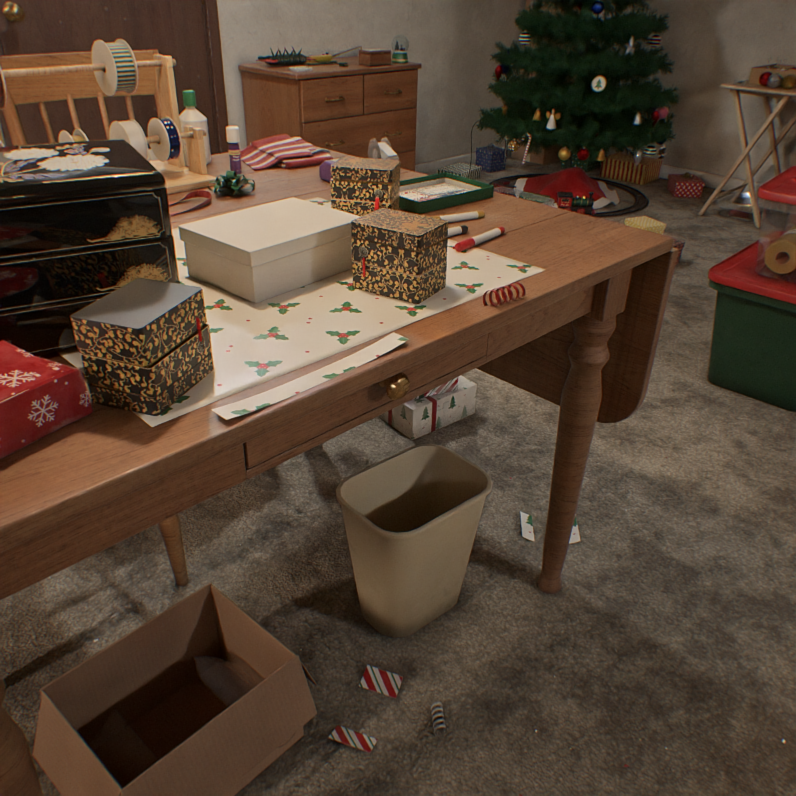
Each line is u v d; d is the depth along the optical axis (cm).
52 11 283.8
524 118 434.2
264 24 348.3
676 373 239.2
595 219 124.0
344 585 153.7
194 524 169.5
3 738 66.9
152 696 125.7
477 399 221.9
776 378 217.6
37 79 171.2
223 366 75.6
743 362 222.6
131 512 69.1
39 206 69.1
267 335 82.2
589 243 112.8
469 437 203.7
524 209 128.4
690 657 139.3
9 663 134.9
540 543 166.3
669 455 198.0
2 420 59.7
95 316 64.4
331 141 345.4
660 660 138.5
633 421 212.7
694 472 191.4
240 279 89.9
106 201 71.8
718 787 117.0
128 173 72.4
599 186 440.2
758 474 191.3
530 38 380.4
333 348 79.7
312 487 182.6
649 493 183.2
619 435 206.0
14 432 60.9
